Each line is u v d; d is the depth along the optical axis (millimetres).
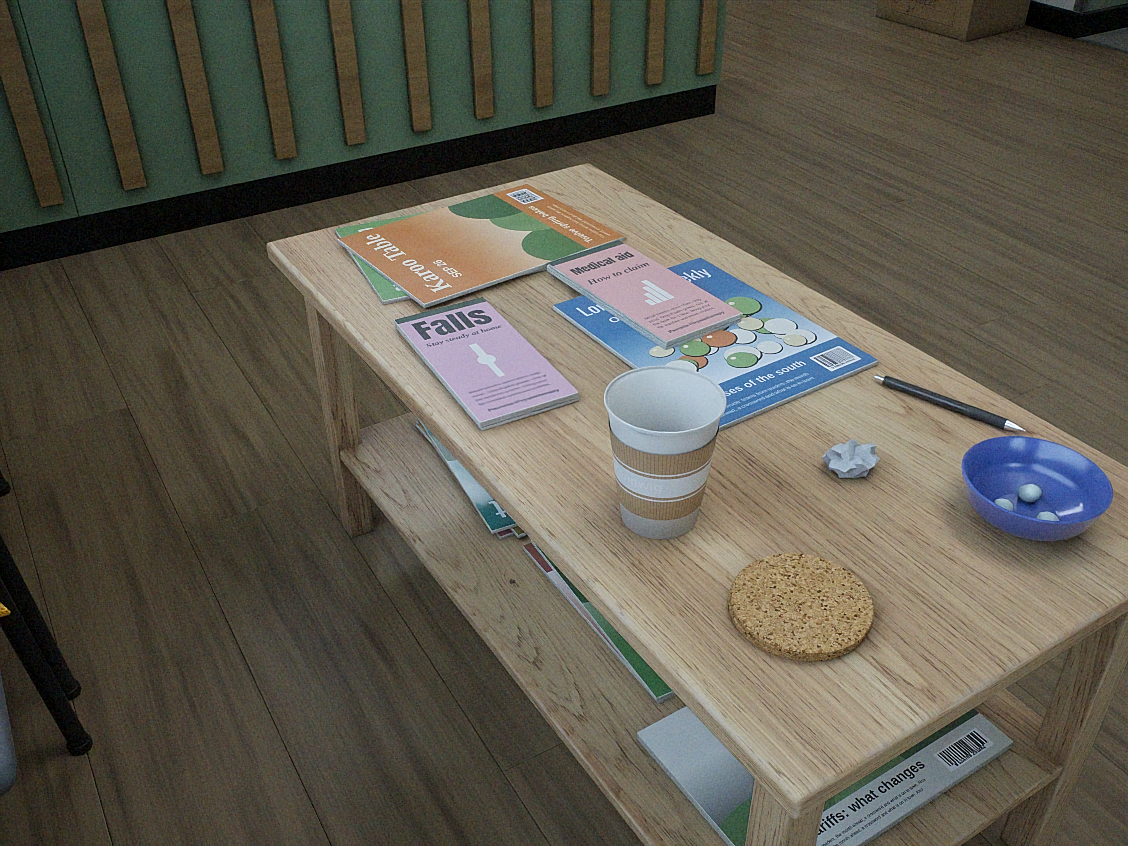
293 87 2289
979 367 1850
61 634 1354
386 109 2420
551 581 1206
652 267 1186
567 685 1085
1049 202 2412
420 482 1357
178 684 1286
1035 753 1012
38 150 2082
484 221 1301
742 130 2802
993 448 878
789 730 689
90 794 1161
